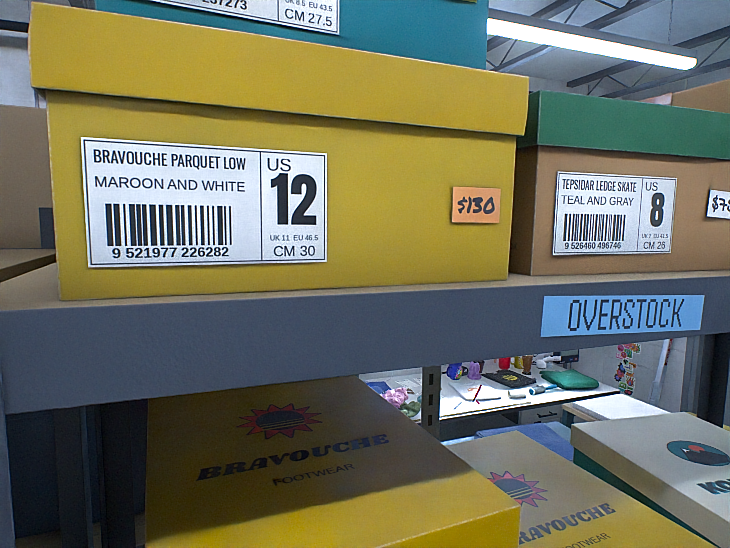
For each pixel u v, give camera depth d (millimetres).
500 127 299
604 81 3553
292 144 255
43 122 646
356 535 309
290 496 352
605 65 3191
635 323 326
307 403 529
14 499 692
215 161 240
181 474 380
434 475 383
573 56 3025
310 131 258
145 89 222
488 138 301
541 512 562
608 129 347
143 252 232
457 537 323
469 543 328
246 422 478
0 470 198
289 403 529
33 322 198
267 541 302
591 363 4010
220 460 403
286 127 253
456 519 326
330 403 530
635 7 1886
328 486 365
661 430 788
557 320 301
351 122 266
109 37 214
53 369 202
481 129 294
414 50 302
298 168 257
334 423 478
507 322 287
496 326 284
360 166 271
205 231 242
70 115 215
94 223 223
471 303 276
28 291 251
